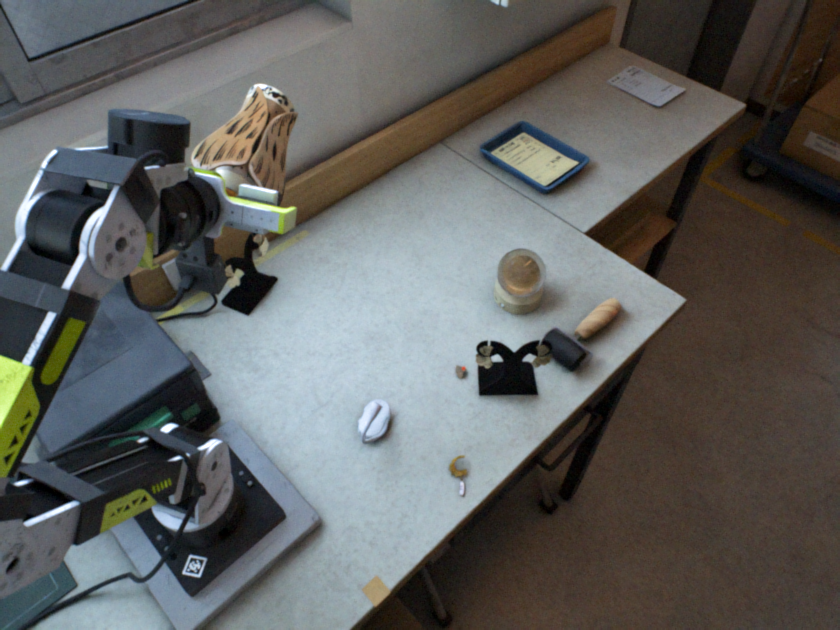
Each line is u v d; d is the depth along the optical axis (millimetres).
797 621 1525
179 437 700
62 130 838
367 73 1117
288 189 1102
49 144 818
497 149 1302
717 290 2195
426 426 910
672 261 2282
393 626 1334
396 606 1359
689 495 1726
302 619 747
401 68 1170
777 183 2559
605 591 1568
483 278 1091
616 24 1634
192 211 558
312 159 1143
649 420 1872
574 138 1344
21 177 799
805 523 1677
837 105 2253
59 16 827
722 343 2051
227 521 753
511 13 1305
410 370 970
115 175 448
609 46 1587
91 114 861
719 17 2323
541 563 1610
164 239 525
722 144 2722
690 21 2263
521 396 942
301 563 788
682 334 2073
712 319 2114
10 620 742
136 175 455
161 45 937
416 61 1187
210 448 692
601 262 1116
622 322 1031
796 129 2326
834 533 1660
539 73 1455
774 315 2125
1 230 820
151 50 931
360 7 1022
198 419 875
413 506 835
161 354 812
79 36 859
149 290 1013
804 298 2173
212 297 1061
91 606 755
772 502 1713
